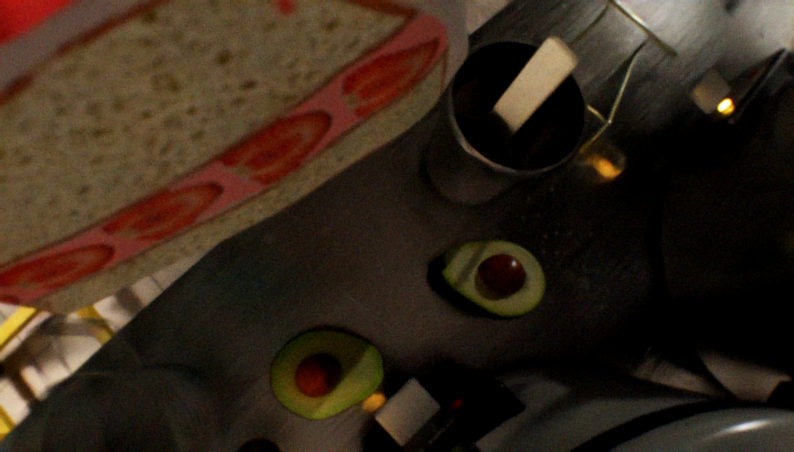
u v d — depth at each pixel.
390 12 0.055
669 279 0.416
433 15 0.062
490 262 0.378
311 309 0.403
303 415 0.345
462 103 0.413
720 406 0.203
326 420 0.387
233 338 0.392
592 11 0.490
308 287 0.406
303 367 0.350
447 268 0.381
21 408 1.101
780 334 0.304
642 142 0.465
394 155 0.436
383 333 0.405
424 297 0.414
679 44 0.494
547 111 0.370
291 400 0.347
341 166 0.093
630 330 0.427
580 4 0.490
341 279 0.410
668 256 0.415
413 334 0.407
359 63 0.063
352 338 0.379
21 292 0.073
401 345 0.404
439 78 0.086
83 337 1.154
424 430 0.309
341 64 0.061
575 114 0.332
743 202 0.328
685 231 0.393
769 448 0.174
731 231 0.338
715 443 0.176
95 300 0.089
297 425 0.384
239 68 0.052
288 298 0.402
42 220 0.056
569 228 0.440
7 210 0.051
